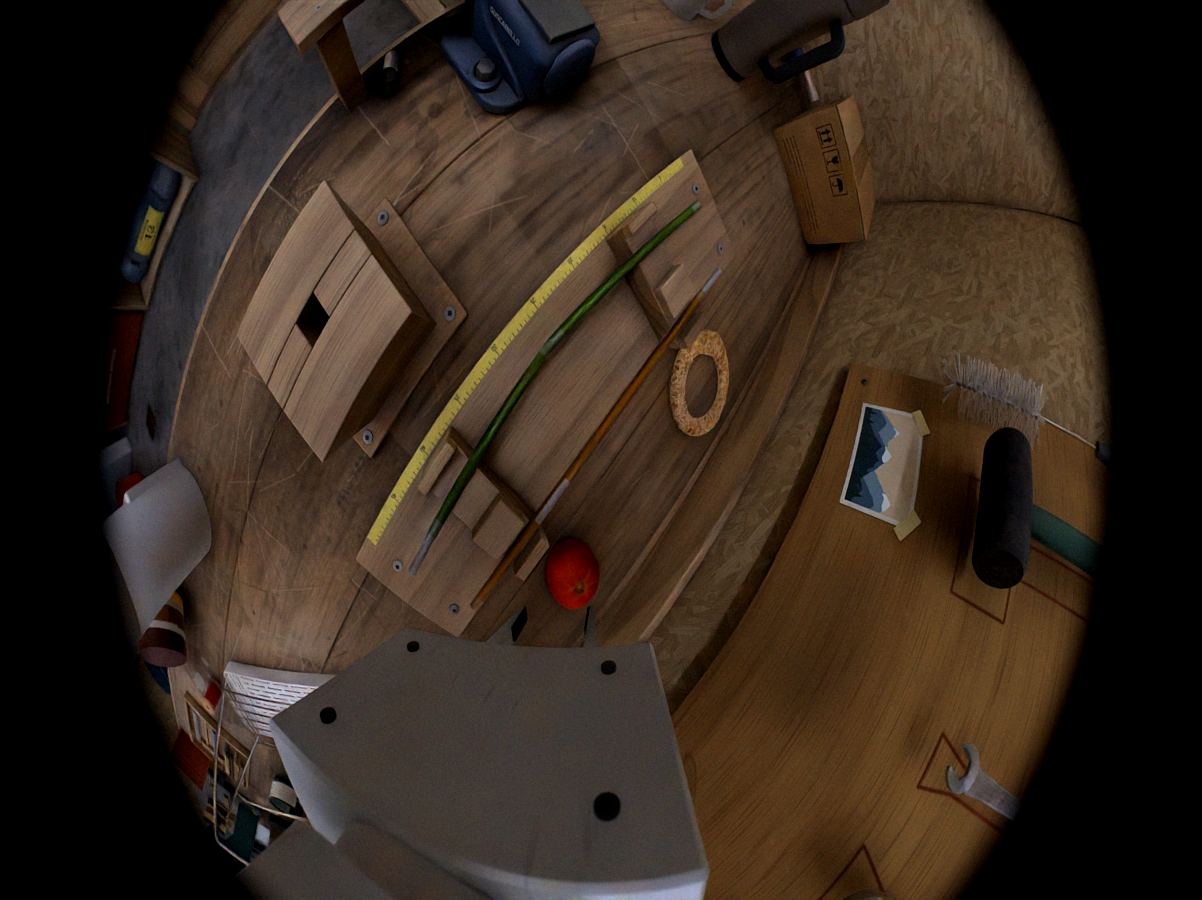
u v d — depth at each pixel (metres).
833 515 0.234
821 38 0.263
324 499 0.176
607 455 0.319
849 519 0.218
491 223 0.212
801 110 0.406
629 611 0.346
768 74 0.242
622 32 0.210
